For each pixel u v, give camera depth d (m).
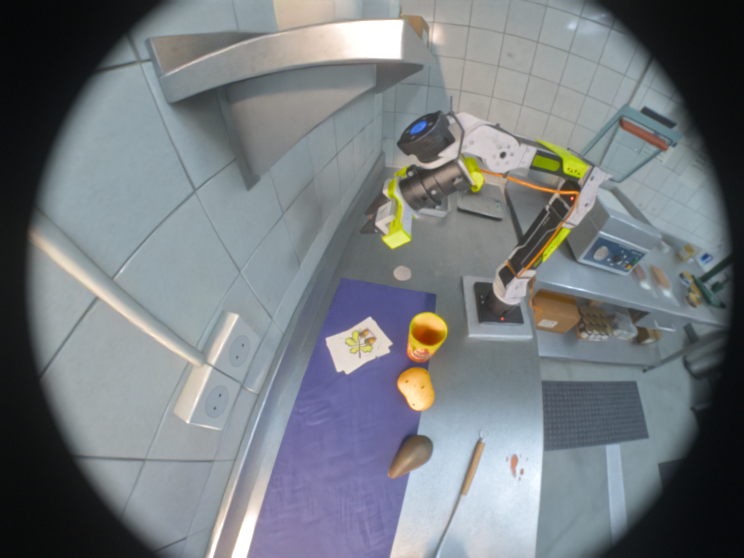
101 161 0.101
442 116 0.237
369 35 0.097
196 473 0.229
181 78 0.120
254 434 0.372
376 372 0.548
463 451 0.423
